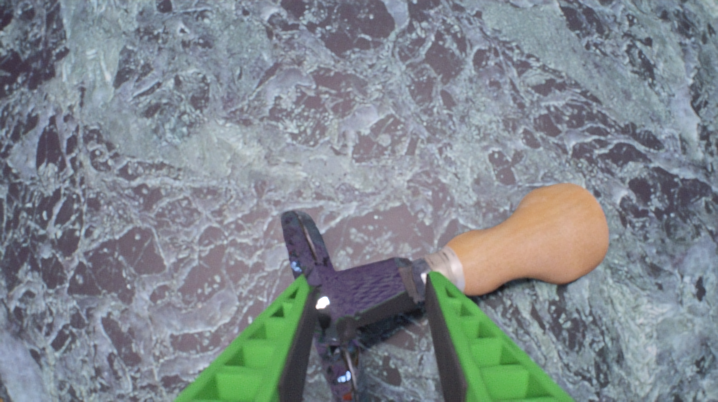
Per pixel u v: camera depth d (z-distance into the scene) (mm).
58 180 245
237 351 119
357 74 253
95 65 255
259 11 259
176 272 238
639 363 230
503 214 241
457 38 256
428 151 246
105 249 239
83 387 229
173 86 252
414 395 229
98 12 260
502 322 234
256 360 123
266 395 98
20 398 227
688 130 248
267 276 237
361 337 233
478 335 137
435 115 249
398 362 231
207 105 251
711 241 239
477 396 97
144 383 229
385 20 257
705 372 228
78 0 262
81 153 247
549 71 253
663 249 238
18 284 236
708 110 250
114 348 232
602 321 233
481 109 250
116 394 228
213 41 256
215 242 240
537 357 231
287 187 244
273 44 255
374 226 241
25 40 259
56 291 236
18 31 260
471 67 253
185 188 244
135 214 242
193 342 233
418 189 243
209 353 232
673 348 230
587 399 227
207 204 243
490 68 253
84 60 256
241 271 238
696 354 230
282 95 251
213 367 109
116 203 243
